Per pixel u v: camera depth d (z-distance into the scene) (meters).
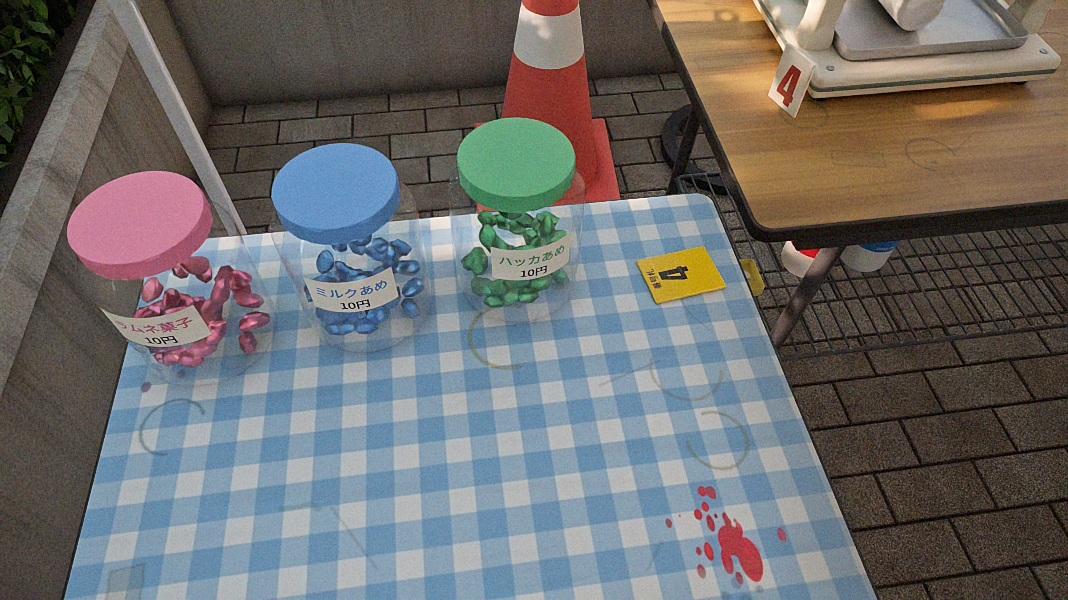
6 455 0.951
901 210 0.747
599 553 0.524
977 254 1.639
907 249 1.646
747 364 0.627
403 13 1.779
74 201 1.185
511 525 0.536
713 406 0.601
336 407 0.595
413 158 1.816
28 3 1.232
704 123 0.844
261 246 0.703
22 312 0.997
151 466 0.561
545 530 0.534
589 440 0.580
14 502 0.957
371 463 0.565
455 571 0.515
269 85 1.891
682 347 0.637
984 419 1.378
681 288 0.673
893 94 0.869
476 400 0.601
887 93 0.870
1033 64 0.844
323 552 0.522
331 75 1.894
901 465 1.317
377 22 1.789
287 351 0.628
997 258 1.633
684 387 0.612
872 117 0.841
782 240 0.741
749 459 0.572
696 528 0.537
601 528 0.536
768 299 1.550
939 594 1.177
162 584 0.506
